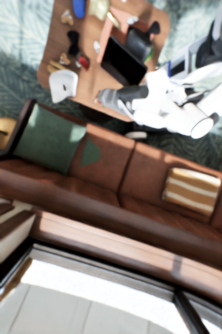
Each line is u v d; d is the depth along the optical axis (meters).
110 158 1.373
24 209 0.844
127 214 1.021
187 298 0.851
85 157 1.355
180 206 1.431
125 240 0.901
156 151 1.411
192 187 1.399
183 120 0.620
